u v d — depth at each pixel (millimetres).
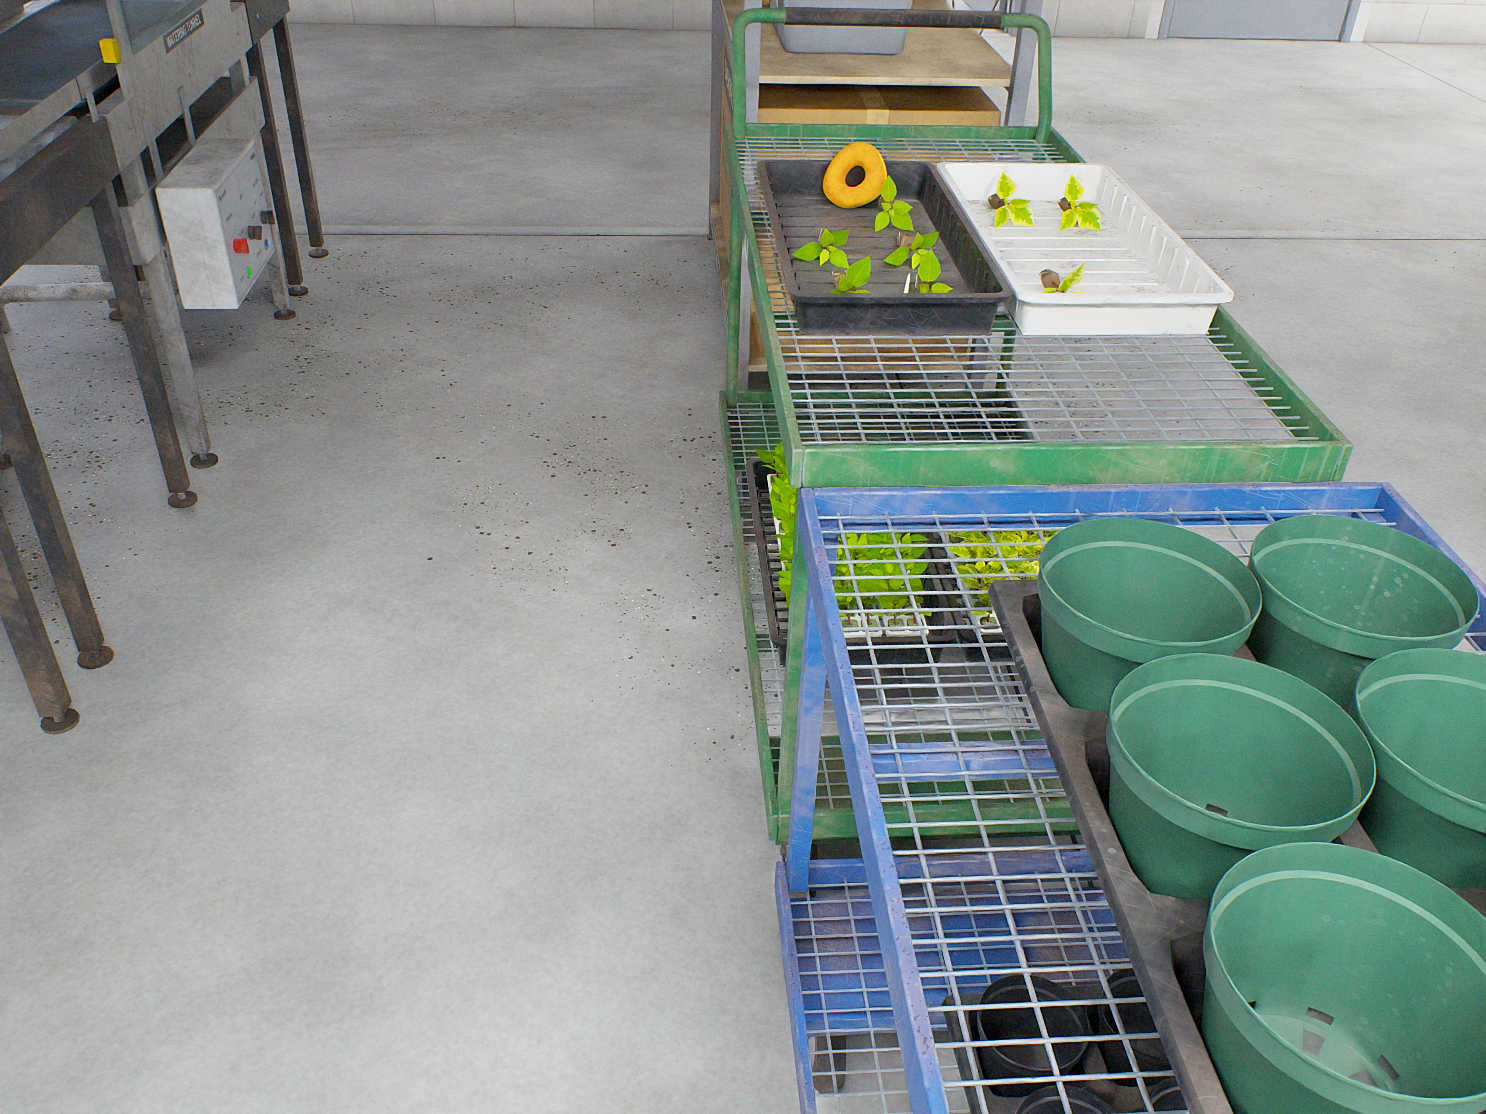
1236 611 969
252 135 3155
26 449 1993
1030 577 1969
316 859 1896
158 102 2543
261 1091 1584
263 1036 1648
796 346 1578
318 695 2200
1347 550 1039
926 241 1783
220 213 2547
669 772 2072
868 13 2282
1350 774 815
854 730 968
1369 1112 614
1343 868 739
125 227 2428
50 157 2090
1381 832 835
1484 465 3014
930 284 1693
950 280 1755
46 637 2034
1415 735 918
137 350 2476
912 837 1709
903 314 1591
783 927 1494
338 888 1852
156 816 1956
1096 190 2044
